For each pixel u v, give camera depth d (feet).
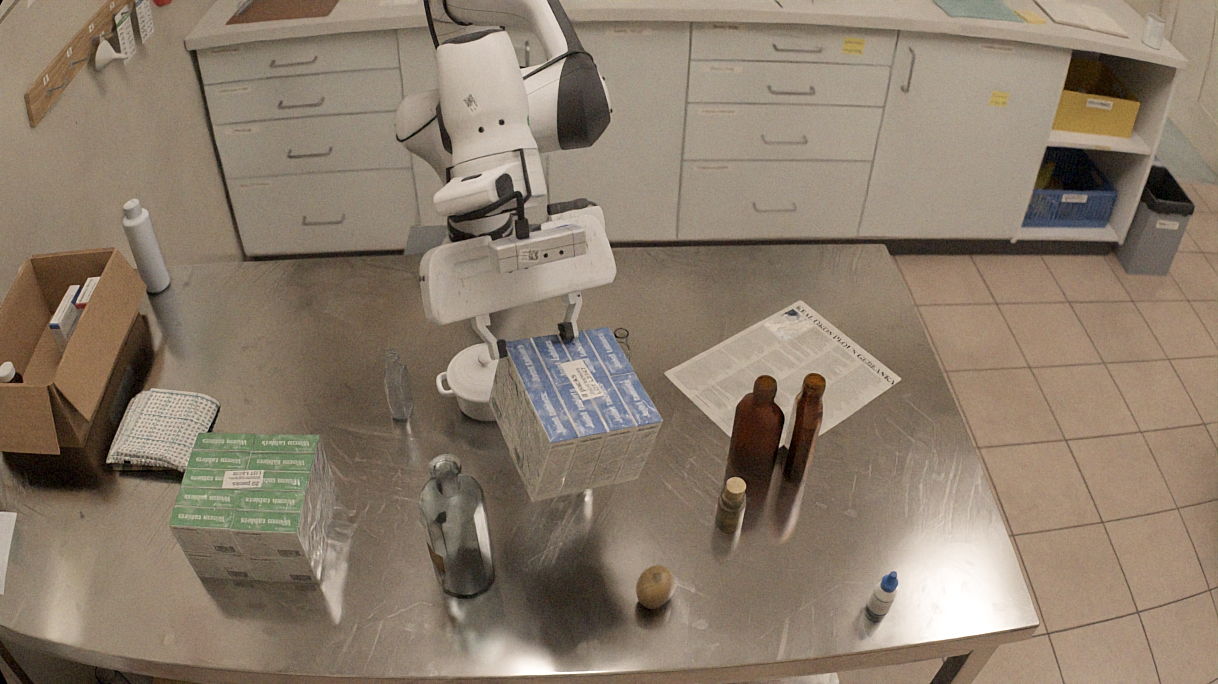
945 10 7.757
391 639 3.105
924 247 9.744
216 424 3.829
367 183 8.449
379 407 3.950
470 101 2.717
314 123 7.943
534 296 2.893
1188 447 7.696
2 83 4.004
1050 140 8.656
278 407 3.924
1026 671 6.044
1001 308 9.177
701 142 8.437
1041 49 7.868
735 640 3.153
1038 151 8.694
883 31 7.724
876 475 3.734
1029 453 7.672
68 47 4.850
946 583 3.328
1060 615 6.398
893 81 8.086
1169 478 7.411
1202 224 10.749
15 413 3.377
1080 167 10.194
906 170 8.791
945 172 8.830
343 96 7.789
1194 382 8.387
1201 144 12.189
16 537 3.233
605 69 7.847
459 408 3.962
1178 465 7.527
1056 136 8.737
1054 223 9.653
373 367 4.134
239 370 4.088
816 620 3.215
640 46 7.716
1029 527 7.059
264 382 4.037
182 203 7.315
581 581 3.329
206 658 2.966
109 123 5.763
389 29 7.393
